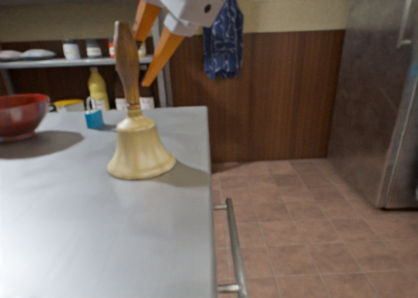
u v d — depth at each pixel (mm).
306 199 1827
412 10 1287
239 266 329
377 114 1583
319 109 2227
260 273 1277
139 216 249
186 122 514
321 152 2382
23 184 312
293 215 1672
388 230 1520
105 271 191
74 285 181
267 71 2095
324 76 2123
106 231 231
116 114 585
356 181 1840
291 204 1780
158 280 183
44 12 1891
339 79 2012
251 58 2053
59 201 276
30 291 178
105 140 438
